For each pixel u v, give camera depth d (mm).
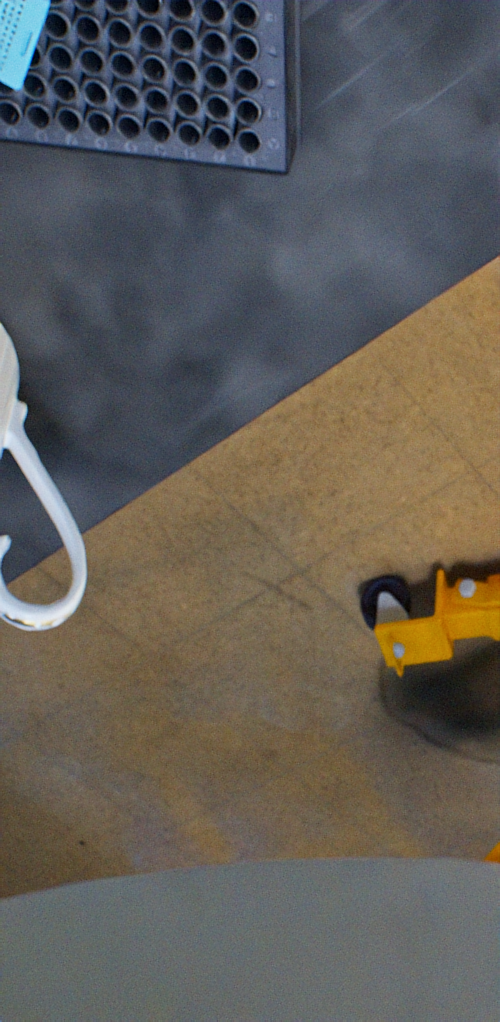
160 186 465
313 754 2315
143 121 435
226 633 2117
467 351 1731
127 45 416
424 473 1874
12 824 2501
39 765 2374
